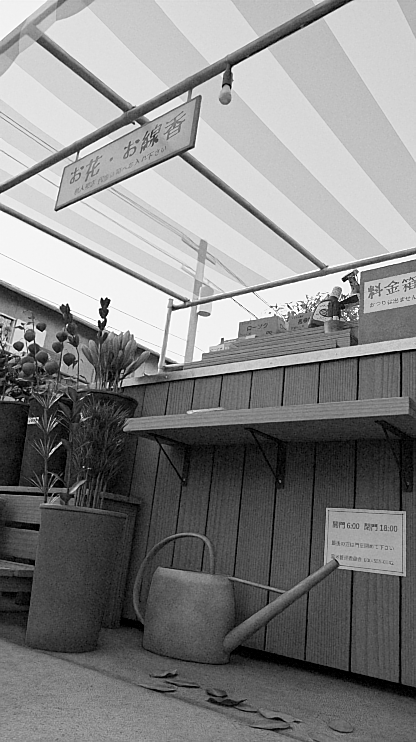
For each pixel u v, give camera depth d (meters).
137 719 0.867
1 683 0.979
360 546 1.368
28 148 3.061
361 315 1.598
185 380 1.923
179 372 1.941
